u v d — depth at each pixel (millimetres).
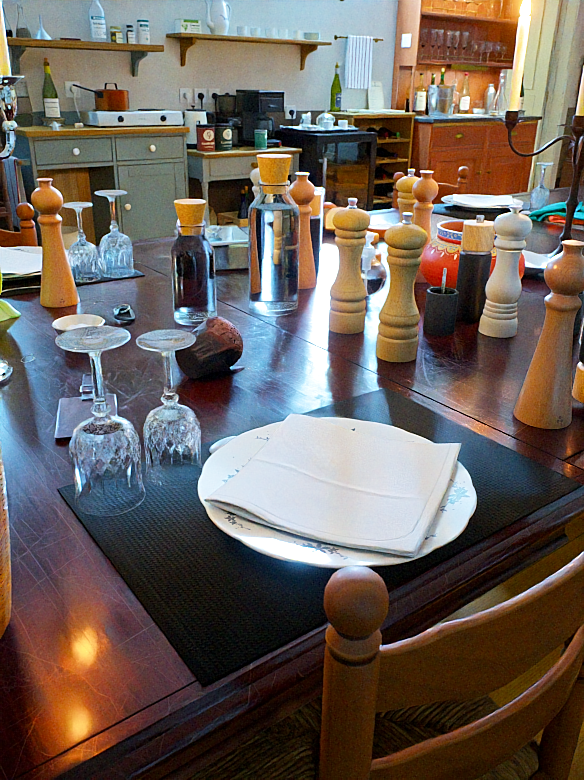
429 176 1377
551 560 1807
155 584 563
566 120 6529
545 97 6477
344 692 431
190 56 4116
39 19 3470
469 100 5613
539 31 6363
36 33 3491
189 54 4108
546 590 484
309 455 717
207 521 644
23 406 867
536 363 828
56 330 1040
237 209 4670
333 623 414
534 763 774
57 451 765
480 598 1669
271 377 966
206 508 622
